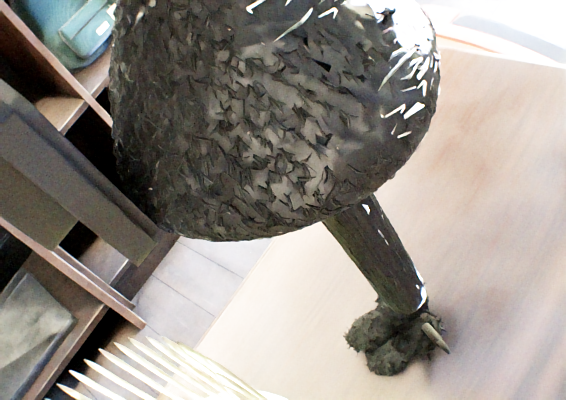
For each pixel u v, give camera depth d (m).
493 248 0.193
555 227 0.186
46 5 1.351
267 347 0.213
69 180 0.077
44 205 0.086
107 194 0.085
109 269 1.588
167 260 1.681
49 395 1.589
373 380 0.187
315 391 0.194
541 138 0.209
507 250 0.190
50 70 1.337
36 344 1.544
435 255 0.203
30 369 1.497
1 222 1.223
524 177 0.203
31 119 0.070
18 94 0.069
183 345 0.149
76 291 1.596
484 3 1.686
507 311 0.178
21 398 1.454
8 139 0.067
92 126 1.569
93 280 1.516
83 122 1.601
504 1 1.651
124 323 1.615
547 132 0.209
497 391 0.165
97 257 1.644
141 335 1.559
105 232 0.087
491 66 0.241
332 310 0.210
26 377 1.446
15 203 0.082
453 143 0.227
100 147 1.754
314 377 0.197
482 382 0.169
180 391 0.220
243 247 1.571
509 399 0.162
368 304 0.204
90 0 1.403
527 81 0.227
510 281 0.184
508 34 0.839
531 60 0.234
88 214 0.083
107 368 1.546
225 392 0.180
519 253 0.188
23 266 1.796
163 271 1.662
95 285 1.432
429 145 0.233
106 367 1.550
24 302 1.680
